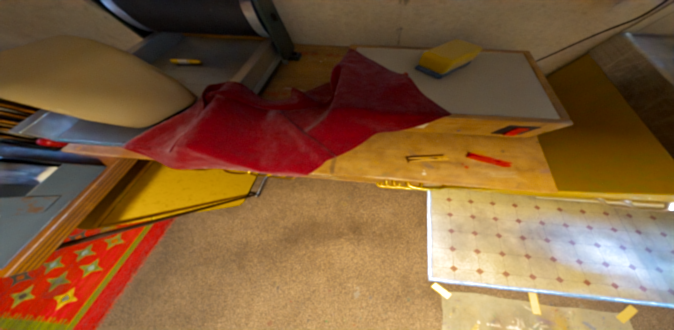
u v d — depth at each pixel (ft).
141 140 0.684
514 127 0.694
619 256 2.797
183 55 1.012
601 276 2.667
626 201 1.509
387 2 0.930
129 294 2.569
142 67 0.569
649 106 0.821
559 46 1.102
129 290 2.592
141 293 2.574
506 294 2.564
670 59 0.850
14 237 0.846
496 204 3.207
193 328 2.386
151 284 2.627
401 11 0.971
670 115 0.758
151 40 0.962
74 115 0.542
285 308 2.489
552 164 1.185
